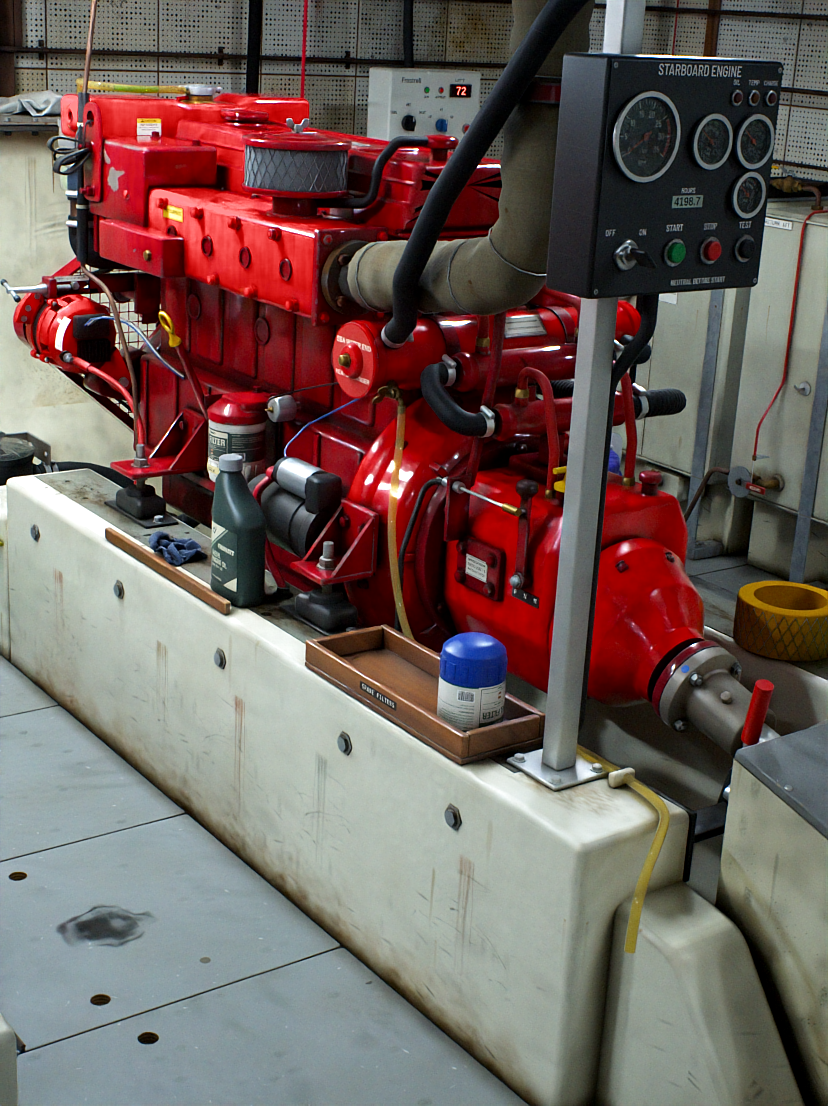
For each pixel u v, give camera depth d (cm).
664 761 271.2
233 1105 201.7
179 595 263.8
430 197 211.6
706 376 399.7
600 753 284.2
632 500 237.6
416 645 234.8
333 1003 223.2
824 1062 190.1
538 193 204.7
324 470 267.9
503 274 211.3
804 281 371.3
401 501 248.4
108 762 288.7
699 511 423.1
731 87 178.8
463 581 244.6
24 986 223.1
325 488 252.4
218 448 272.5
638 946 193.0
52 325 306.3
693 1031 187.5
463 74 429.7
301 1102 202.9
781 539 401.7
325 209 266.8
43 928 237.0
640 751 275.6
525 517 229.9
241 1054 211.4
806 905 188.7
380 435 253.6
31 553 311.7
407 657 236.9
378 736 221.4
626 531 236.7
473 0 470.7
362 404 262.7
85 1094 202.1
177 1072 207.2
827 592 256.0
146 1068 207.6
